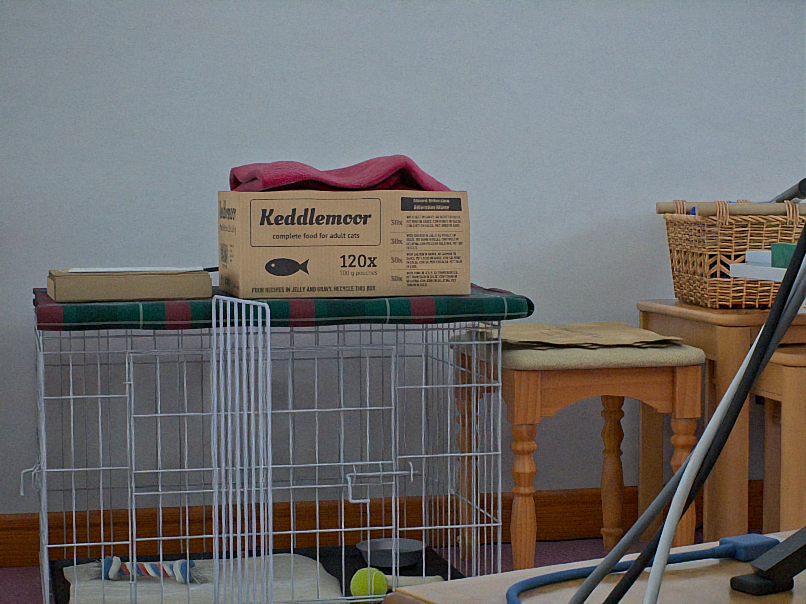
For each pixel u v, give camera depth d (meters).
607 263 3.554
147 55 3.312
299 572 3.084
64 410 3.322
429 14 3.433
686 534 3.061
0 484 3.304
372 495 3.474
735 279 3.224
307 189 2.848
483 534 3.516
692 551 0.811
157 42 3.315
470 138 3.469
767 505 3.213
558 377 2.999
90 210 3.308
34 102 3.270
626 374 3.028
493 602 0.739
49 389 3.313
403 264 2.859
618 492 3.421
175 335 2.772
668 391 3.048
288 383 3.419
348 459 3.457
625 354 2.997
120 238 3.324
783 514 3.007
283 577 3.060
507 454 3.533
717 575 0.788
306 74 3.385
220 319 2.694
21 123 3.267
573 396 3.008
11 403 3.299
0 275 3.278
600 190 3.540
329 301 2.781
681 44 3.558
